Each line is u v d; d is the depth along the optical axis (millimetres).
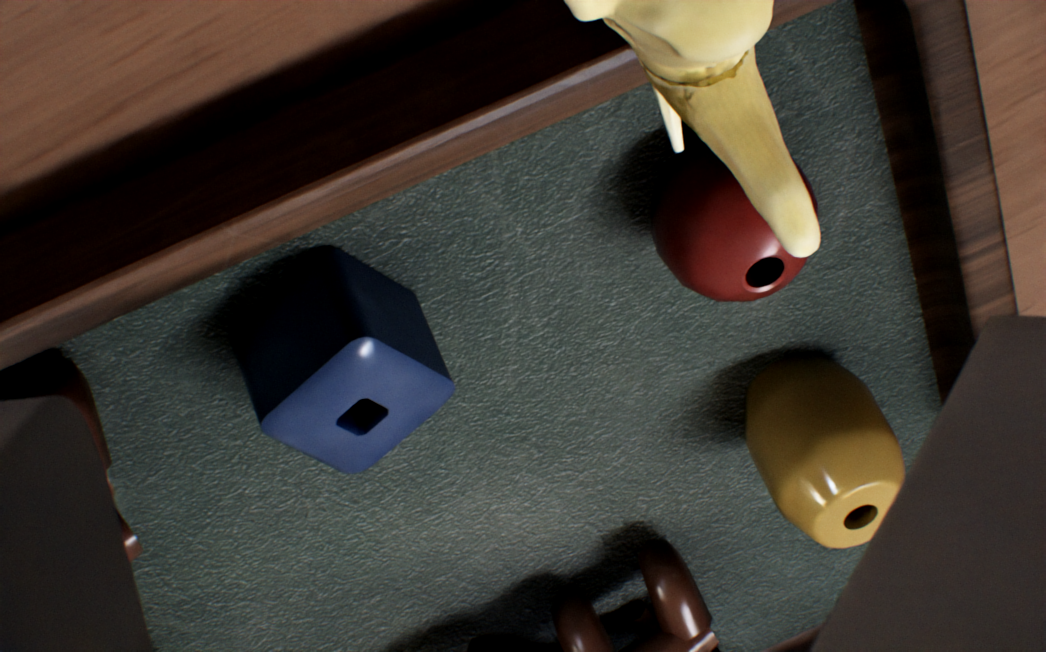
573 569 318
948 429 57
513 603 319
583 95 245
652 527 317
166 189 247
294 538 296
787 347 300
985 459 55
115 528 74
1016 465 54
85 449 72
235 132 250
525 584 317
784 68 266
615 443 303
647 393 298
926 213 287
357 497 294
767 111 202
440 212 265
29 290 244
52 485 68
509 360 285
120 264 243
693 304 289
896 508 52
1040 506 52
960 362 309
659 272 283
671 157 270
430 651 321
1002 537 50
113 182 251
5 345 243
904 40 261
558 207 270
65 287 243
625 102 262
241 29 246
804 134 275
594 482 307
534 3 250
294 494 290
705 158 264
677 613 310
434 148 243
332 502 293
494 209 267
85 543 71
